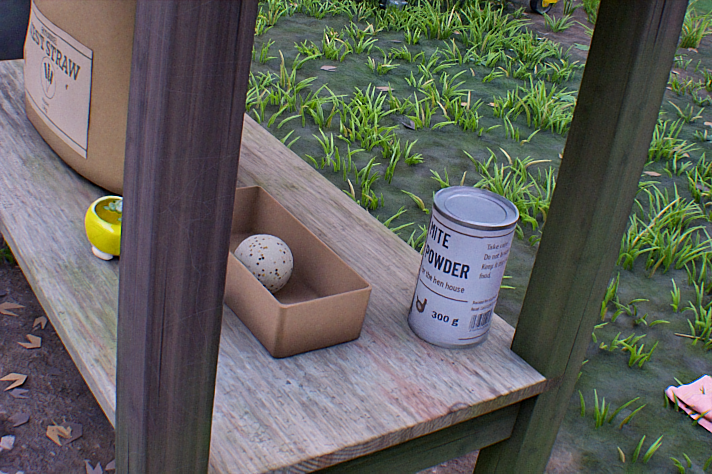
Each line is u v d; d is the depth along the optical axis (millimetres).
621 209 762
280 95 2091
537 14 3248
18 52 1438
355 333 809
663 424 1211
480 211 811
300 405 720
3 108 1142
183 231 523
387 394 751
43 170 1009
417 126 2074
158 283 527
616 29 706
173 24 469
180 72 481
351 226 1009
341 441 688
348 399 737
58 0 983
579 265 762
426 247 820
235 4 483
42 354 1143
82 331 757
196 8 471
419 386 767
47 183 983
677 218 1789
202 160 511
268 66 2296
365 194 1676
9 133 1079
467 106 2220
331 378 759
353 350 801
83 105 958
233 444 665
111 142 941
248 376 743
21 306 1227
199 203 521
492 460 870
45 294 798
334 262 838
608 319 1449
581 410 1221
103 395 691
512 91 2415
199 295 548
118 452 616
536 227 1714
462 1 3236
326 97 2164
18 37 1428
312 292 869
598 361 1336
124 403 590
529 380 796
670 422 1217
